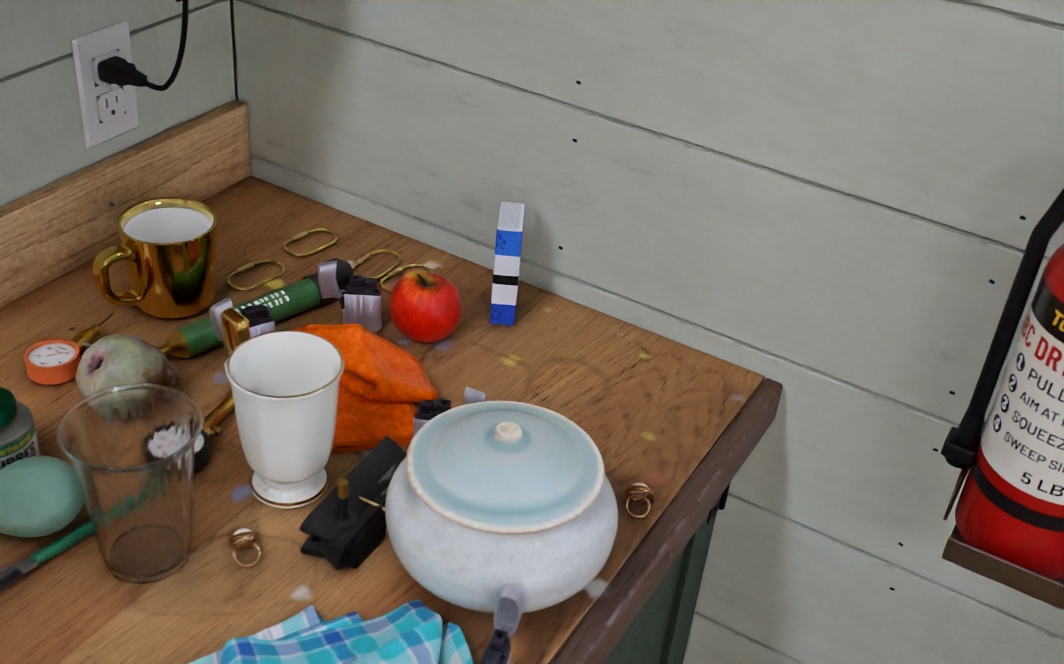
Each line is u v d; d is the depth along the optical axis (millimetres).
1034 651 1165
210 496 962
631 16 1072
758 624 1332
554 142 1175
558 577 833
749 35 1025
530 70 1152
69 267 1201
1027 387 915
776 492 1235
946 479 1127
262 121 1362
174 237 1177
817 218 1071
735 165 1088
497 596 827
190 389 1070
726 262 1139
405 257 1284
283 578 898
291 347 953
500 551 824
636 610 949
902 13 953
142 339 1123
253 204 1347
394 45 1220
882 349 1098
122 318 1147
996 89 943
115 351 991
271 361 954
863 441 1153
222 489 969
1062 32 901
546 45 1130
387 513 873
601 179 1167
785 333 1142
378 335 1163
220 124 1323
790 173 1065
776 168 1069
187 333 1091
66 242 1186
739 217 1110
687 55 1062
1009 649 1179
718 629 1366
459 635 837
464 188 1259
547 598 839
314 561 915
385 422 1045
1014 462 941
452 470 846
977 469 986
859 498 1186
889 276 1062
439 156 1256
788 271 1110
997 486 962
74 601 862
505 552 824
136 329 1135
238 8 1302
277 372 961
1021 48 920
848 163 1033
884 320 1084
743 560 1300
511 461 845
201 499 958
